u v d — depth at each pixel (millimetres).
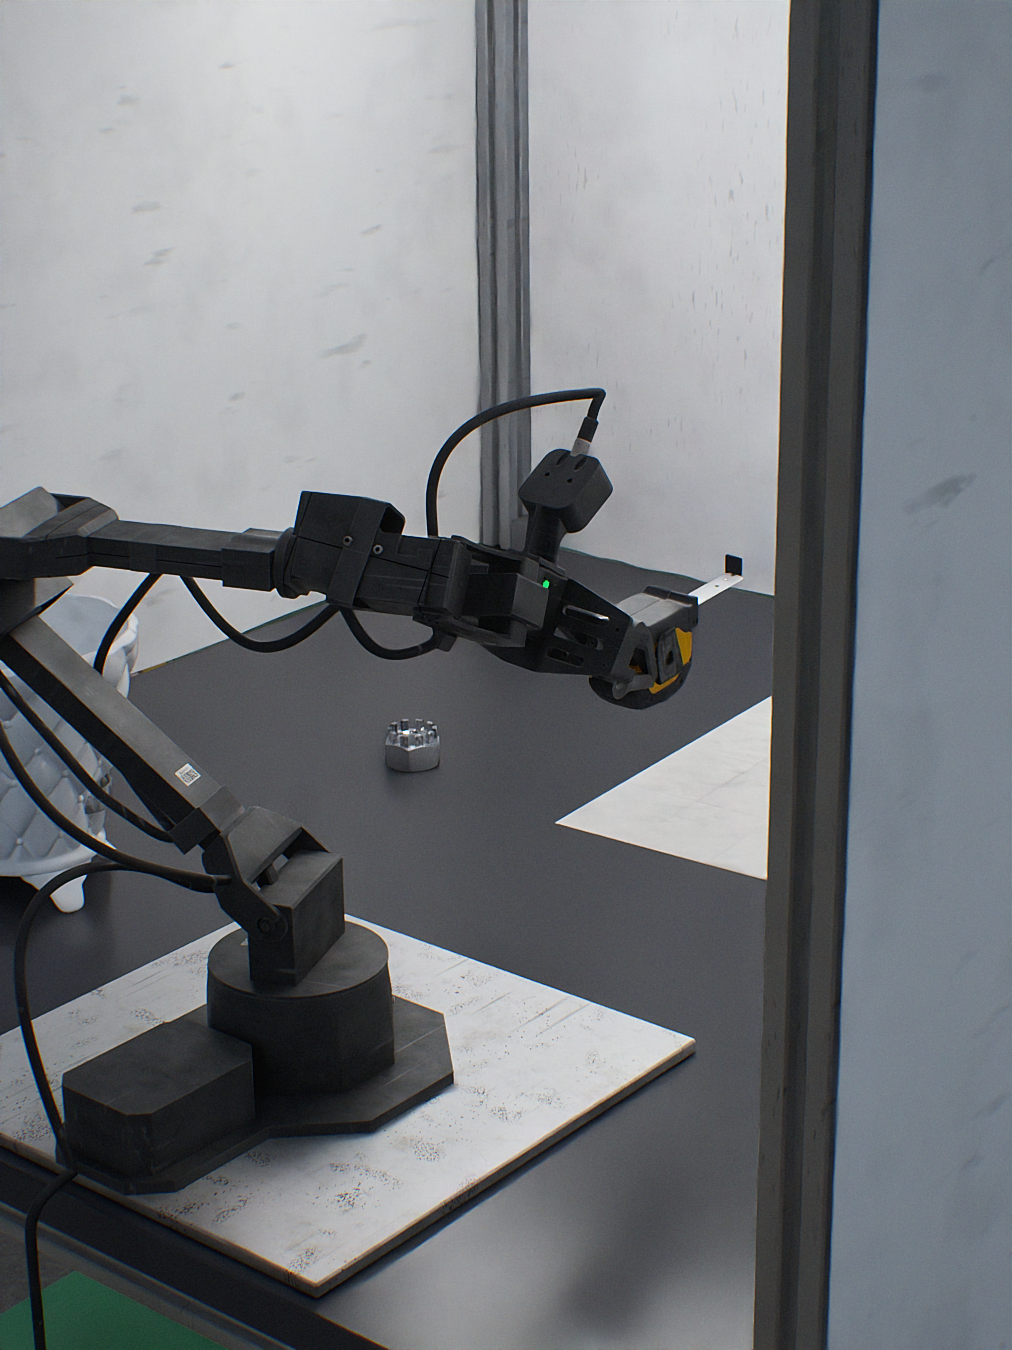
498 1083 1786
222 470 2623
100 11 2375
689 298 2752
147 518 2556
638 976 1959
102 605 2122
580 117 2775
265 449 2670
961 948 1318
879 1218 1302
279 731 2435
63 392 2434
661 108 2706
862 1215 1289
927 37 1105
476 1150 1704
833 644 1176
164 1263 1631
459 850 2178
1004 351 1221
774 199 2652
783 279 1140
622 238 2785
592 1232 1631
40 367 2404
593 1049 1830
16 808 2032
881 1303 1324
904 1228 1327
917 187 1124
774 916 1241
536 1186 1682
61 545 1702
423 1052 1810
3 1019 1904
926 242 1139
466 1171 1679
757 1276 1312
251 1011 1741
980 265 1183
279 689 2539
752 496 2771
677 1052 1828
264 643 1704
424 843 2192
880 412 1141
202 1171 1674
